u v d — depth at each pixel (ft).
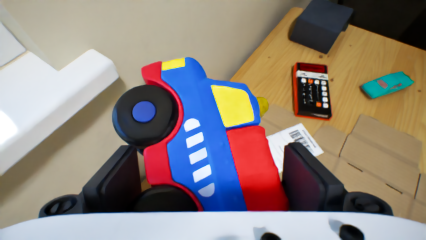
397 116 1.637
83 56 0.696
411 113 1.648
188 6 1.020
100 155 1.039
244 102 0.393
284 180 0.372
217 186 0.328
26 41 0.624
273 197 0.335
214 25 1.314
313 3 2.002
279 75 1.878
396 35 15.696
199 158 0.345
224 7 1.304
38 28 0.563
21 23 0.529
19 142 0.569
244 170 0.345
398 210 1.292
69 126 0.802
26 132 0.572
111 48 0.782
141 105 0.366
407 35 13.915
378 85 1.701
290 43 2.085
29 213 0.855
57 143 0.796
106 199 0.265
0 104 0.604
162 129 0.354
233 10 1.421
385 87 1.696
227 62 1.806
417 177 1.390
